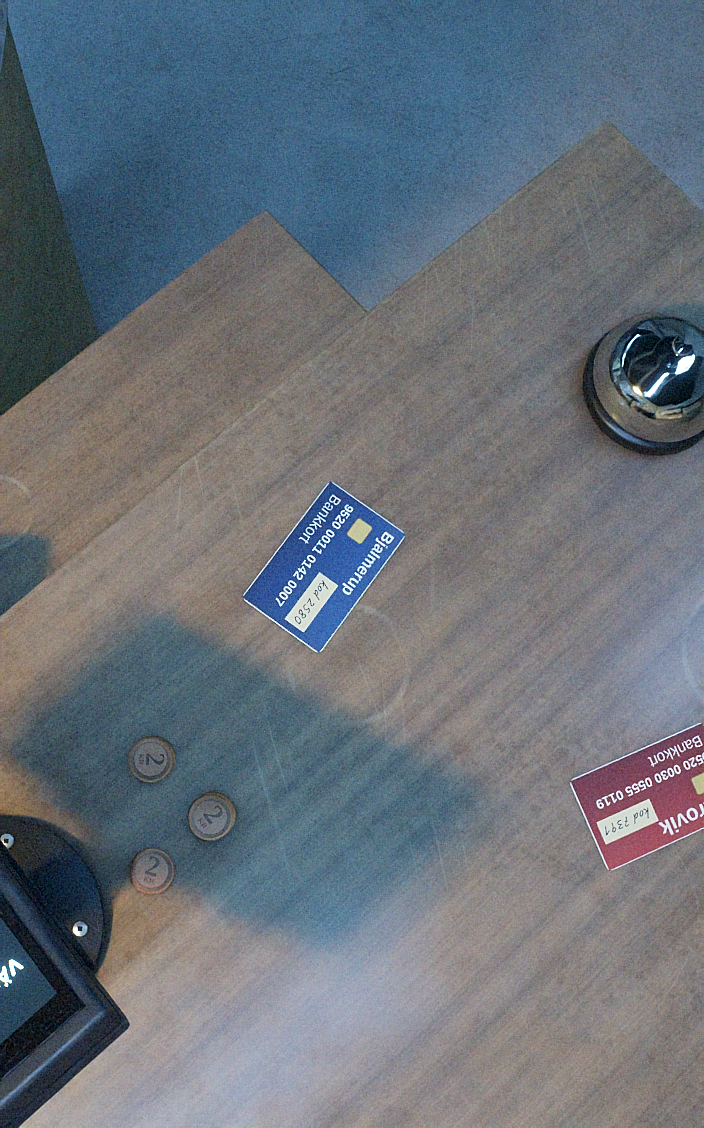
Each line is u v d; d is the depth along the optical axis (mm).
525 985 653
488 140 1830
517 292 751
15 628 683
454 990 651
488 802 676
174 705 678
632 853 673
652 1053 648
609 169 777
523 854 670
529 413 733
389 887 662
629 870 671
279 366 983
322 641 691
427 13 1881
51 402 965
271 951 650
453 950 656
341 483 715
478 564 708
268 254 1007
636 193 774
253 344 987
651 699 695
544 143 1835
